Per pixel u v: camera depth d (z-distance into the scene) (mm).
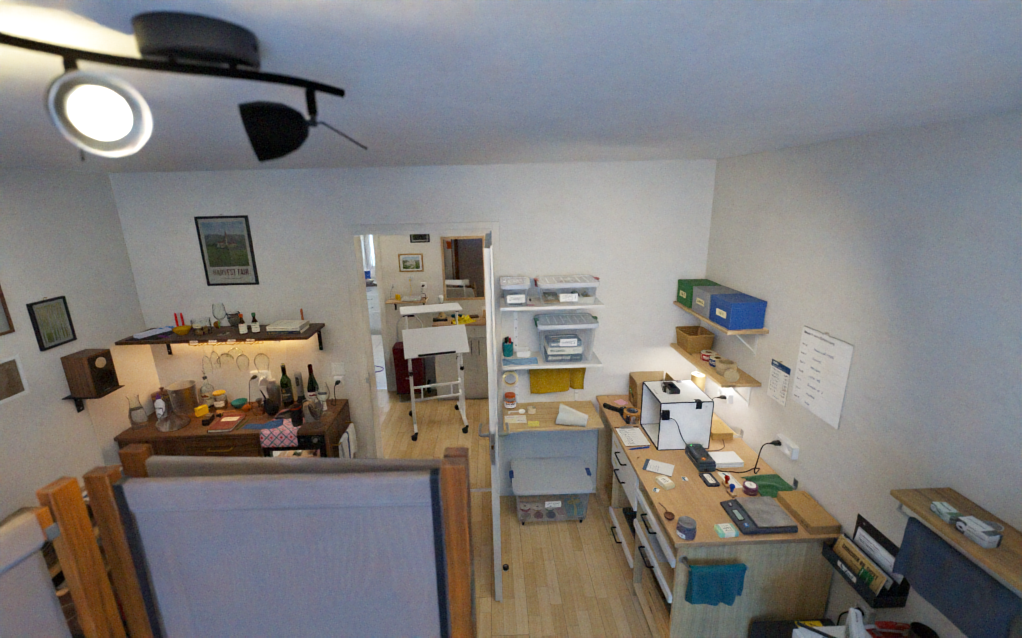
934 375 1483
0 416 2139
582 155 2348
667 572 2094
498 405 3252
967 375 1380
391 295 5110
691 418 2483
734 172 2653
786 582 1945
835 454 1926
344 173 2822
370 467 828
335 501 795
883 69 784
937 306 1466
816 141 1941
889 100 1065
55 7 462
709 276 2993
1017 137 1231
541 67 720
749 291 2534
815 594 1966
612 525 3005
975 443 1362
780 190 2239
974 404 1362
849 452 1849
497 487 2338
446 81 792
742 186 2573
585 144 1838
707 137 1703
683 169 2865
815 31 587
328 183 2835
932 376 1490
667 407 2462
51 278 2407
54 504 736
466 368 4980
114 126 456
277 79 588
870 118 1334
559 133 1493
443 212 2899
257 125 585
